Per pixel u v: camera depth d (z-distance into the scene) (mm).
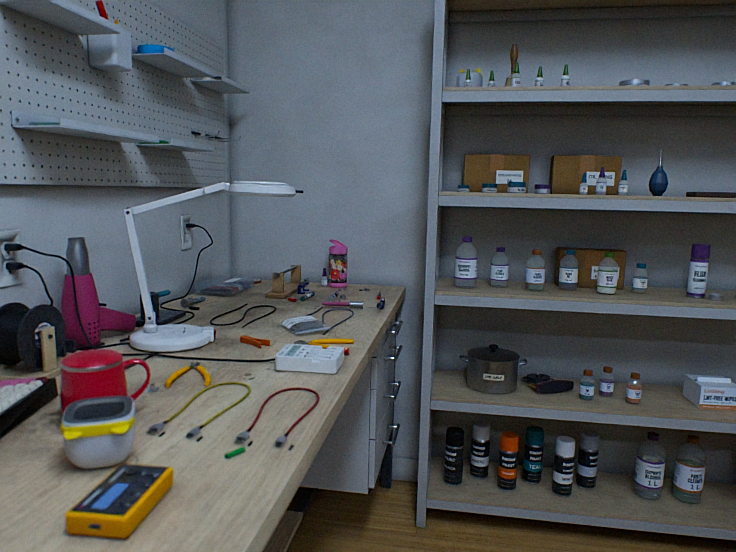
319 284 2147
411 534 1908
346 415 1699
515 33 1959
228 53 2140
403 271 2151
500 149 2024
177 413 885
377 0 2022
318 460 1737
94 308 1236
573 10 1893
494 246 2078
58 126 1083
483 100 1709
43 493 653
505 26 1961
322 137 2129
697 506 1886
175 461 738
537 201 1725
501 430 2175
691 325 1999
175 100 1722
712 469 2059
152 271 1679
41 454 748
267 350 1256
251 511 627
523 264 2069
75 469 710
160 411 902
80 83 1291
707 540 1894
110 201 1462
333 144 2126
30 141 1150
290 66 2111
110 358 832
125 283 1545
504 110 1978
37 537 570
